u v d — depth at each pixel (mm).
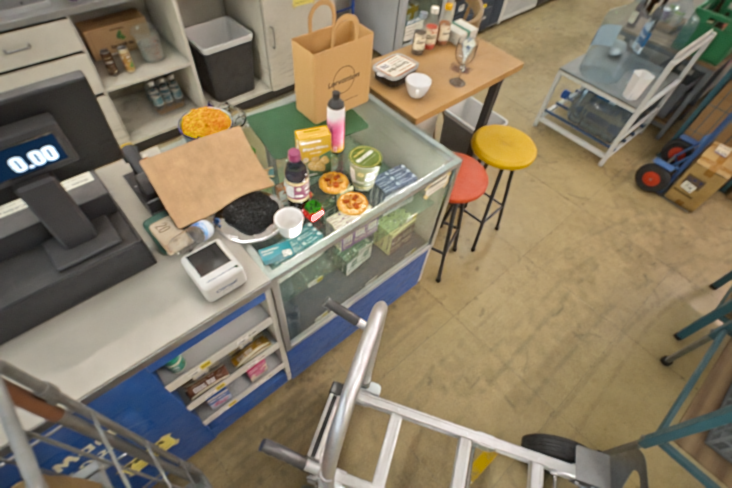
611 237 2403
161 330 934
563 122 3060
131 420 1051
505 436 1699
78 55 1968
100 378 861
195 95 2615
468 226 2380
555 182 2657
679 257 2345
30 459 443
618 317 2079
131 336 921
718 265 2328
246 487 1529
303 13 2633
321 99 1357
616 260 2301
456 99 1578
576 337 1996
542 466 1392
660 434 1332
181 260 974
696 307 2147
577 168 2755
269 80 2815
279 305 1169
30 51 1837
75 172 870
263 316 1211
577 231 2413
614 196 2614
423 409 1742
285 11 2539
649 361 1945
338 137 1279
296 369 1645
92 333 919
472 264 2219
